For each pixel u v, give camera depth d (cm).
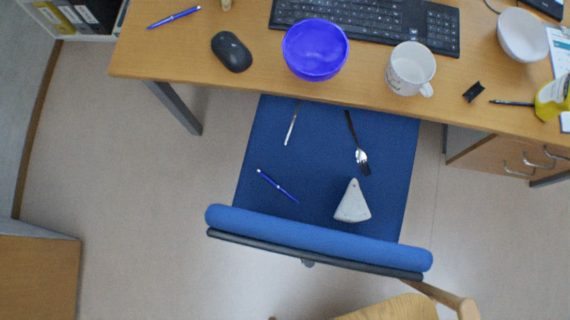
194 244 155.9
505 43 84.3
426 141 162.8
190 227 157.0
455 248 155.1
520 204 157.9
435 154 161.8
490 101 87.8
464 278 152.8
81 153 162.5
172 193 159.4
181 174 160.7
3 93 135.7
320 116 115.9
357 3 90.6
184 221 157.5
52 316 124.3
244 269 154.2
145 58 90.6
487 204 158.1
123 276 153.4
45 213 157.7
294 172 113.1
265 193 112.2
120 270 153.8
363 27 89.8
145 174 160.8
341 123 115.5
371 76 89.5
